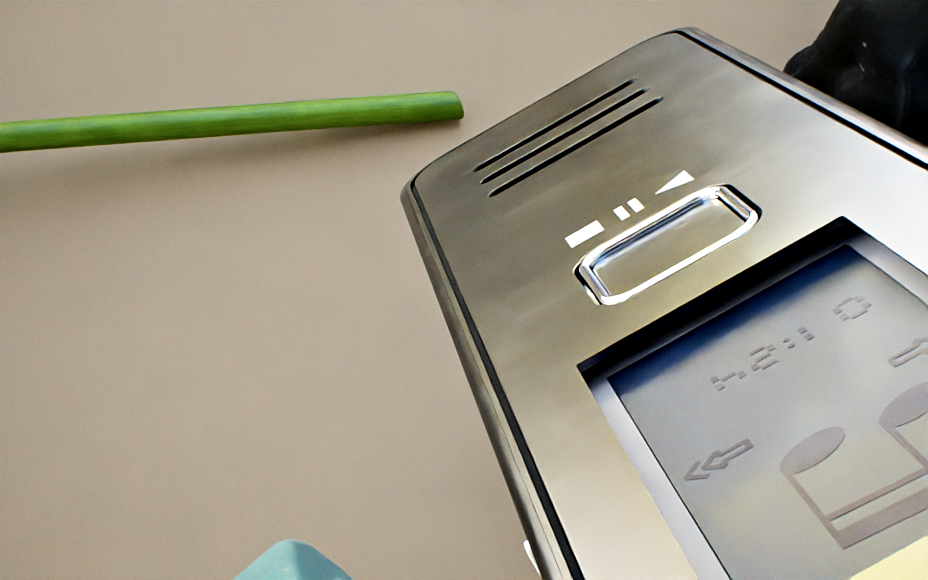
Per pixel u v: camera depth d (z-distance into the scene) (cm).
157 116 38.6
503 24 41.5
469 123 40.4
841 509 5.6
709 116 9.6
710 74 10.3
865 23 36.5
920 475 5.6
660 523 5.8
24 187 39.2
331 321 38.4
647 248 8.4
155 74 40.5
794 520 5.7
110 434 37.1
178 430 37.2
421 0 41.6
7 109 39.9
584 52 41.3
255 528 36.5
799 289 7.3
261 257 38.9
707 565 5.7
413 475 37.2
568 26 41.6
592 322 7.8
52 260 38.6
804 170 8.1
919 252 6.7
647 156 9.5
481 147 11.6
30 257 38.6
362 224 39.3
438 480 37.2
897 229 7.0
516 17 41.6
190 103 40.2
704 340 7.4
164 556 36.2
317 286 38.7
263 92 40.5
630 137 10.0
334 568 5.9
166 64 40.6
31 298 38.2
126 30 40.9
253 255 38.9
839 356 6.6
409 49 41.1
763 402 6.6
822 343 6.8
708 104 9.8
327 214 39.4
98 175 39.4
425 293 38.8
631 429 7.0
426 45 41.1
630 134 10.1
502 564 36.5
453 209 10.6
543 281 8.6
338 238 39.2
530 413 7.2
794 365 6.7
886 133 8.0
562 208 9.5
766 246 7.5
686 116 9.8
